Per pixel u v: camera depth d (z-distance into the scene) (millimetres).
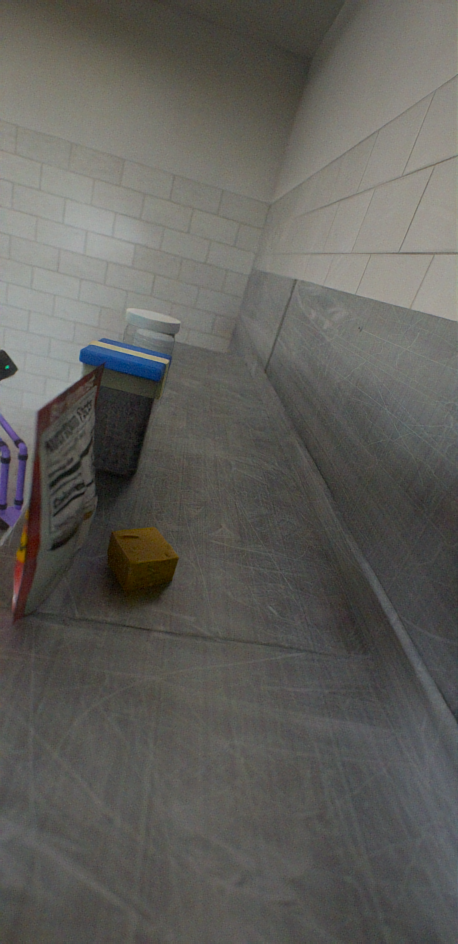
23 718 266
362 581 432
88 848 219
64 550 326
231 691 320
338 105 1080
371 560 449
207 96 1720
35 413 2278
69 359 2160
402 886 239
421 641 350
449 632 323
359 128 861
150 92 1705
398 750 312
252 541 503
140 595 382
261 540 509
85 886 206
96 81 1681
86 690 292
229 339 2156
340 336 683
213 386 1063
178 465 629
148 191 1854
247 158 1819
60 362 2164
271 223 1733
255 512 565
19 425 2303
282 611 410
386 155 686
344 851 247
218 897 215
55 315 2062
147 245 1948
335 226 867
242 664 344
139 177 1830
